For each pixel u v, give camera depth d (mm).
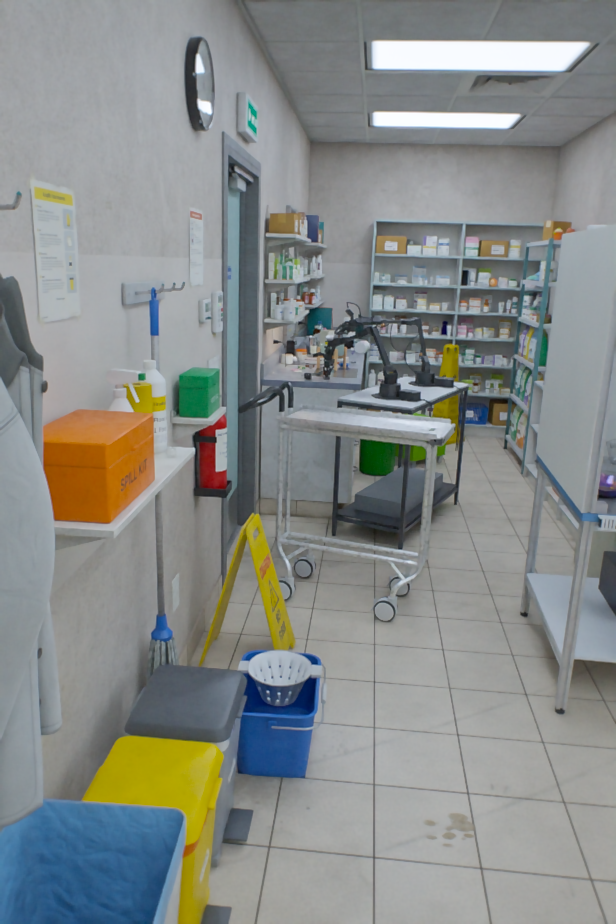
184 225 2568
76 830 1464
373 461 5701
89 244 1728
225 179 3148
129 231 2001
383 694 2830
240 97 3355
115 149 1861
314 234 6077
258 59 3855
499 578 3925
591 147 5709
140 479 1566
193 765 1719
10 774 1116
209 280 3005
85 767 1899
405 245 6781
